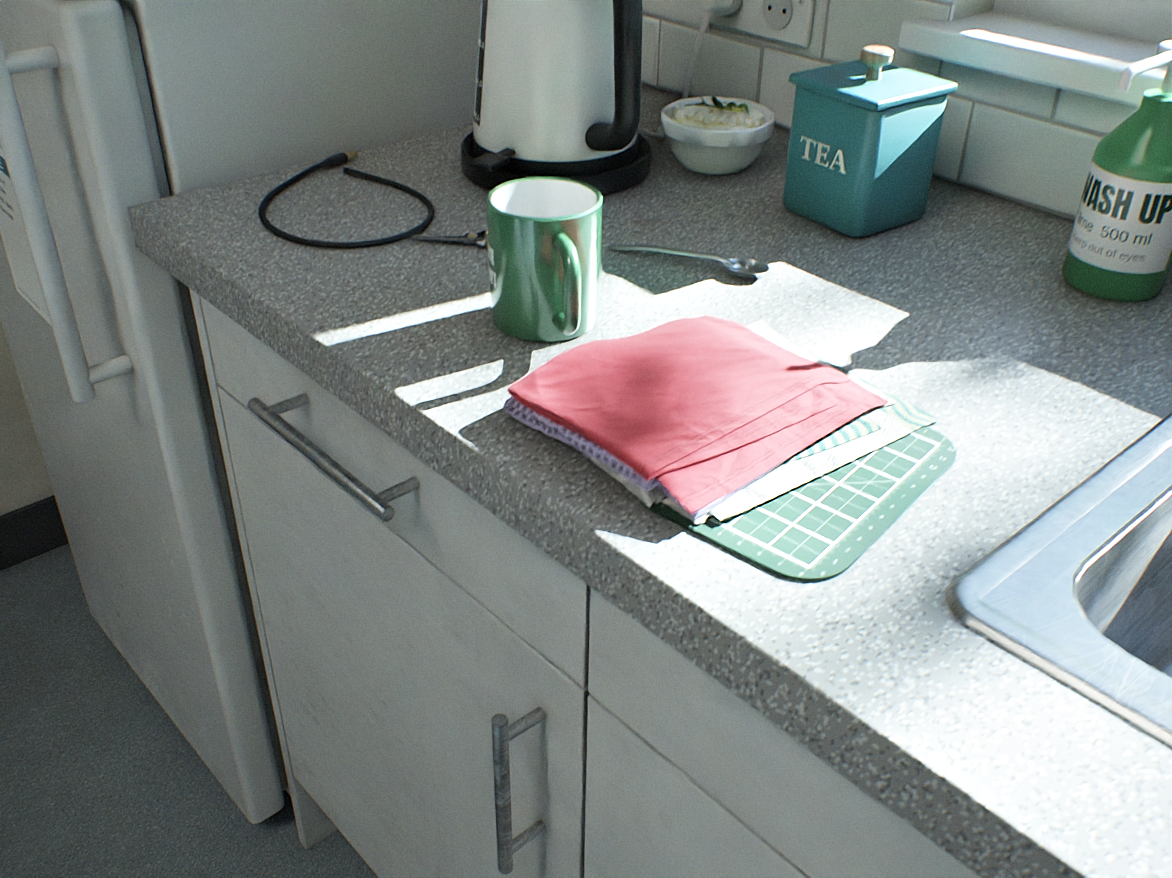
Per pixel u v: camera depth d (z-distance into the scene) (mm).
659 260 897
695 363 713
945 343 786
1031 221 979
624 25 890
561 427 655
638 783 744
